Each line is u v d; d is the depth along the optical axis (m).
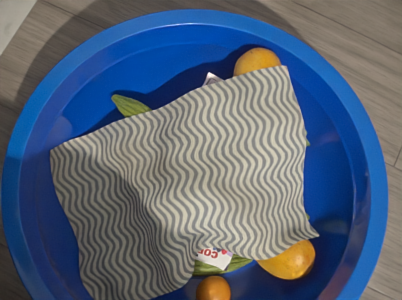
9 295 0.825
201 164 0.745
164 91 0.890
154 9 0.948
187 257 0.749
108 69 0.807
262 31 0.781
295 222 0.799
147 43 0.800
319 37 0.945
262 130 0.752
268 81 0.750
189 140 0.764
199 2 0.954
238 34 0.789
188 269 0.748
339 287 0.708
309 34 0.946
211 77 0.805
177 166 0.747
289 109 0.751
